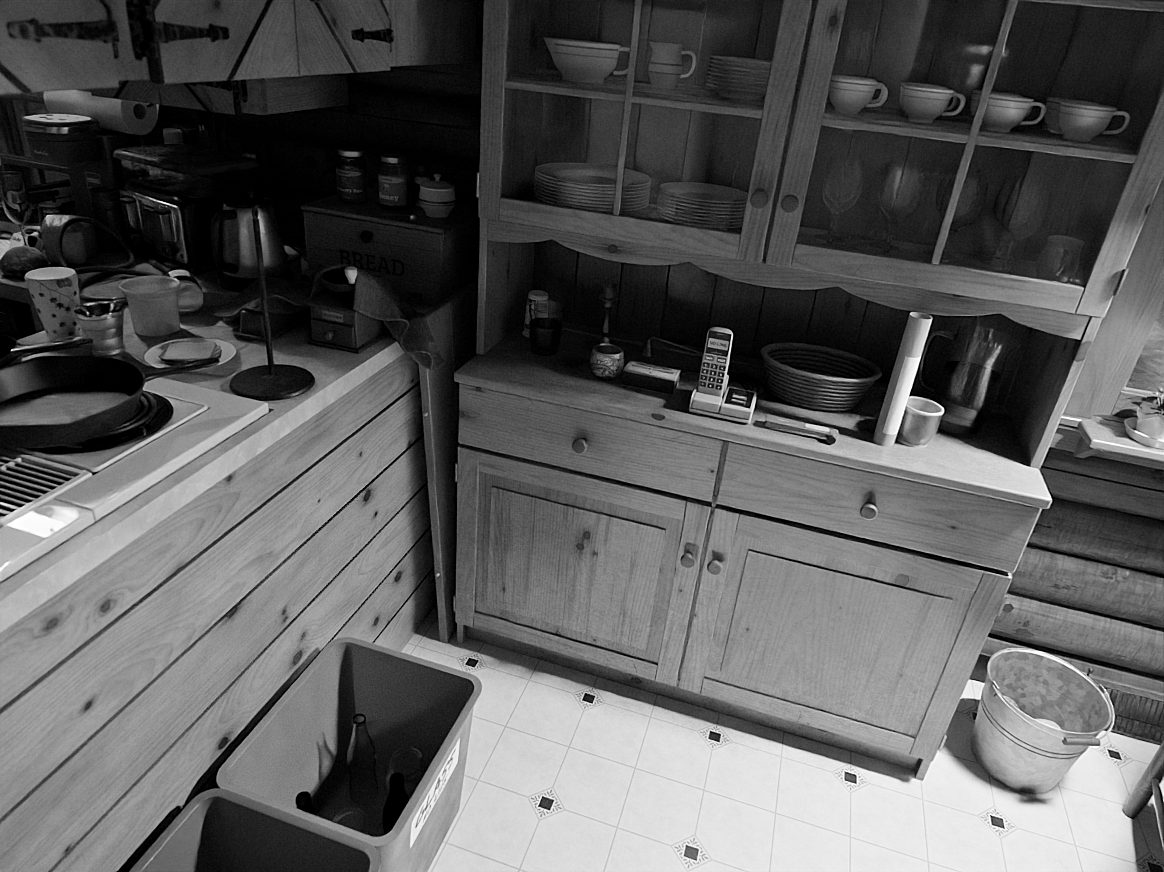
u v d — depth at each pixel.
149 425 1.325
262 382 1.476
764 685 1.920
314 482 1.545
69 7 0.883
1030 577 2.064
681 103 1.491
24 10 0.836
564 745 1.923
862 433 1.673
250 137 2.210
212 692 1.372
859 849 1.739
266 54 1.199
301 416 1.450
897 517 1.621
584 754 1.905
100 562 1.065
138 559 1.134
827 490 1.643
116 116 2.109
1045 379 1.620
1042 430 1.572
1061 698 1.983
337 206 1.963
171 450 1.232
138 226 2.074
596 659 2.045
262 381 1.480
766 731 2.014
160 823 1.310
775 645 1.853
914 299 1.531
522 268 2.011
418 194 2.012
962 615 1.677
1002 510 1.547
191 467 1.221
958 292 1.482
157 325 1.641
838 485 1.631
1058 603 2.095
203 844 1.344
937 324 1.837
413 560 2.100
